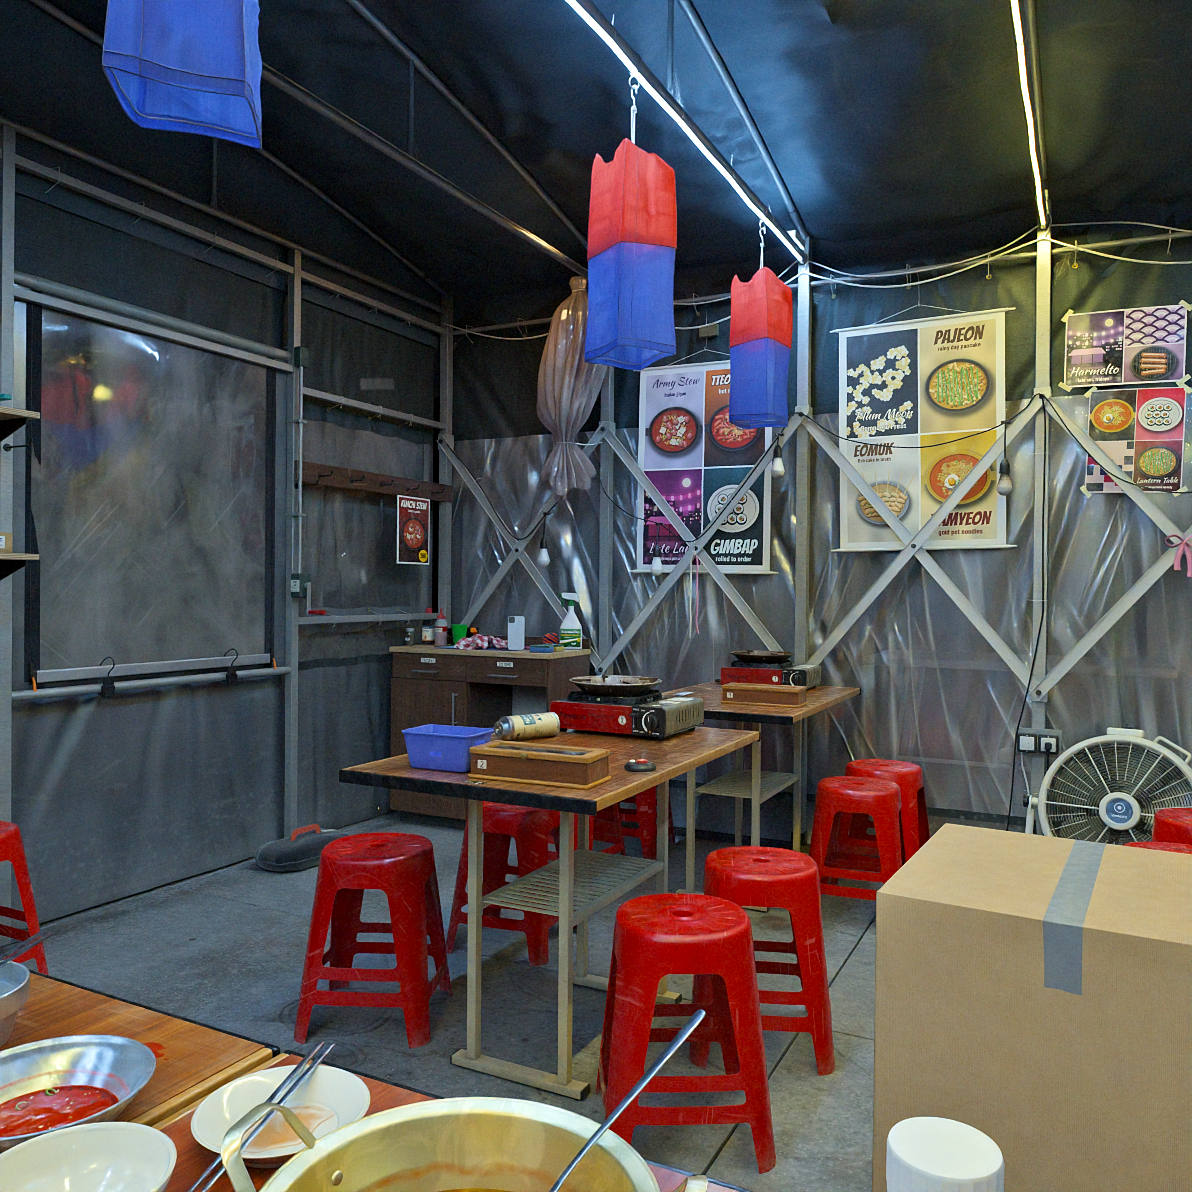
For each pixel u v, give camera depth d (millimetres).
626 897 3579
